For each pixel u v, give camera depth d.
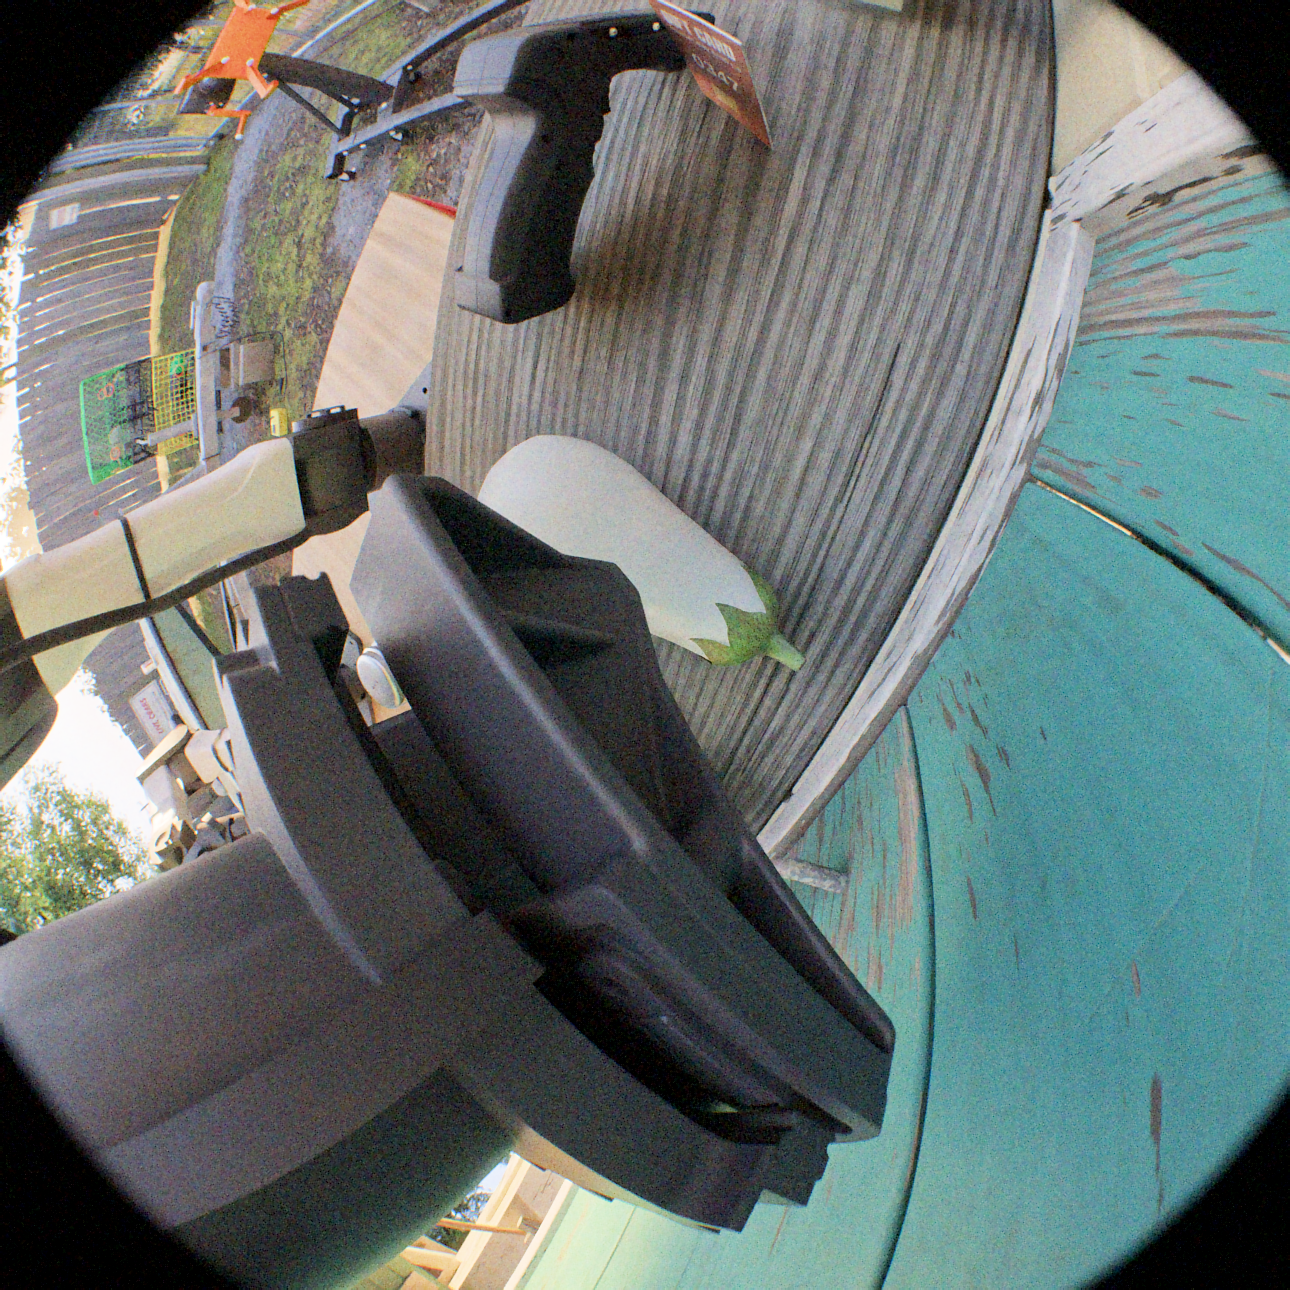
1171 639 0.052
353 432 0.232
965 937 0.085
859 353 0.162
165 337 1.547
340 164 0.695
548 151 0.098
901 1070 0.071
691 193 0.143
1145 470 0.063
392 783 0.054
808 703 0.261
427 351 0.289
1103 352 0.078
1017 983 0.058
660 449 0.216
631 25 0.055
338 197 0.863
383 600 0.051
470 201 0.164
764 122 0.097
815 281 0.152
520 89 0.064
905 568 0.204
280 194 0.849
